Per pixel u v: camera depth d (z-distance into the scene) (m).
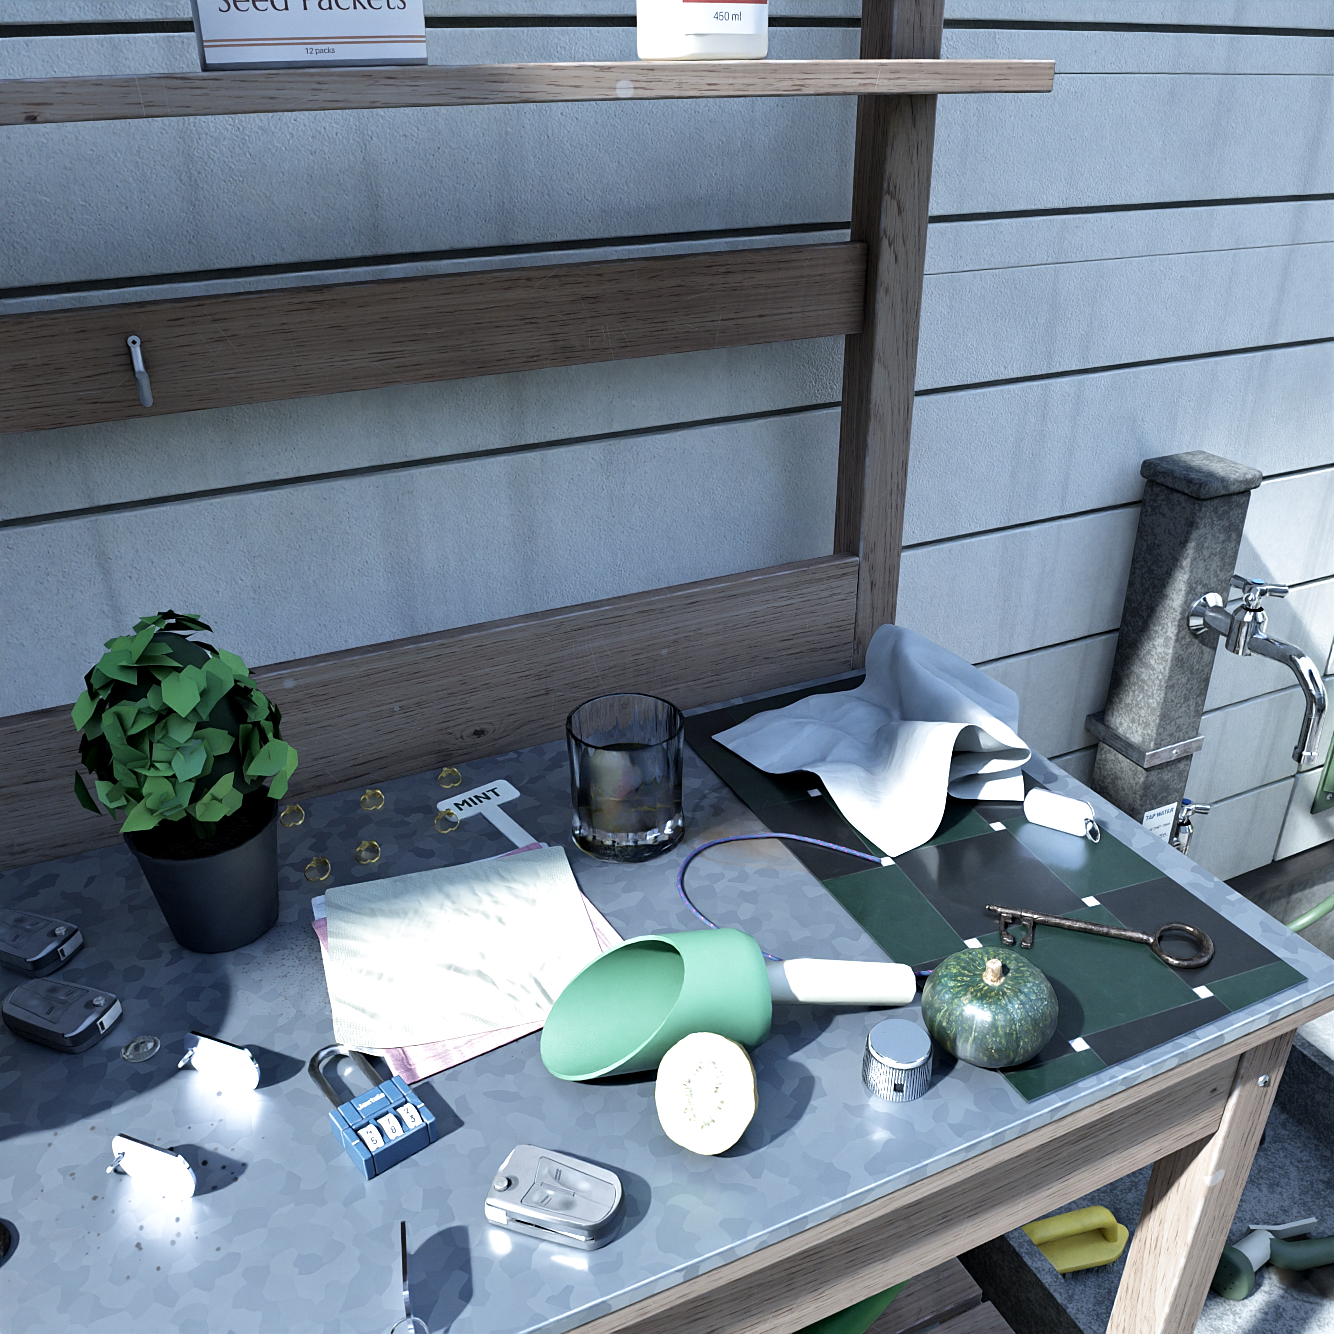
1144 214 1.098
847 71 0.708
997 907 0.761
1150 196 1.092
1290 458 1.329
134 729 0.650
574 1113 0.628
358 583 0.926
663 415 0.976
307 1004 0.703
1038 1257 1.281
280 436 0.854
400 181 0.815
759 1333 0.634
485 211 0.848
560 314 0.842
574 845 0.844
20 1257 0.550
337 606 0.927
